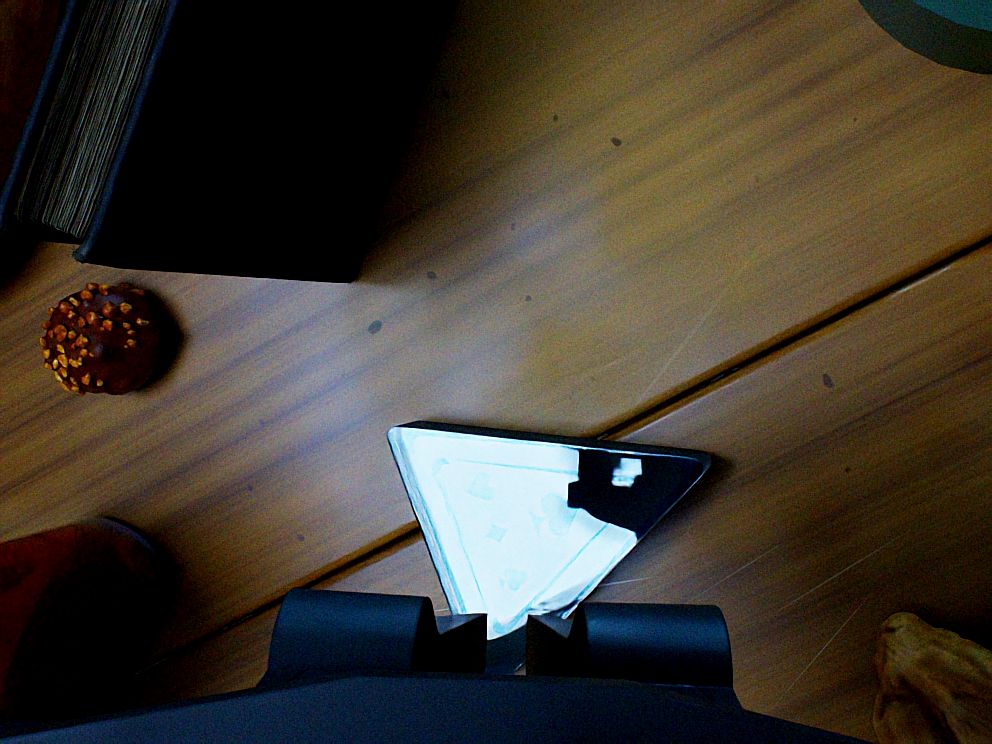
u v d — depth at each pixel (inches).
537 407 14.63
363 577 15.15
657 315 14.29
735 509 14.14
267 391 15.38
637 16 14.24
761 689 14.13
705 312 14.16
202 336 15.55
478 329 14.76
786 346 14.04
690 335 14.21
